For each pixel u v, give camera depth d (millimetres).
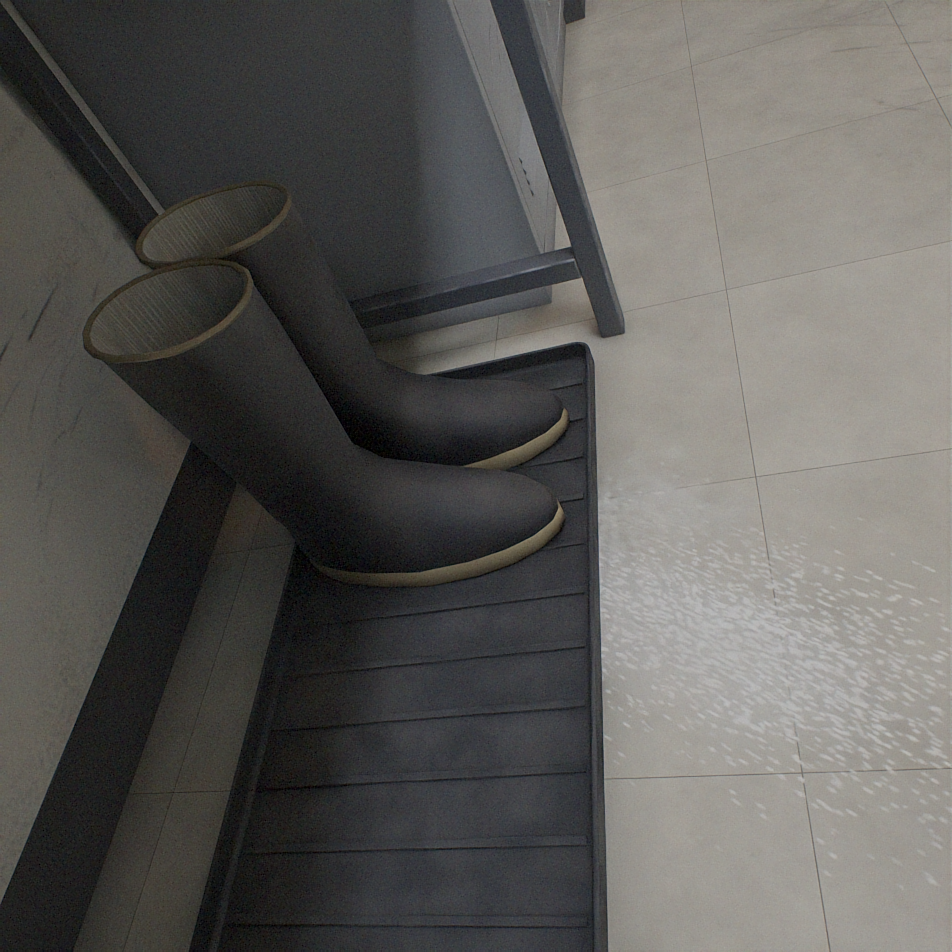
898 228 1002
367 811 765
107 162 943
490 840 705
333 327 831
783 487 830
